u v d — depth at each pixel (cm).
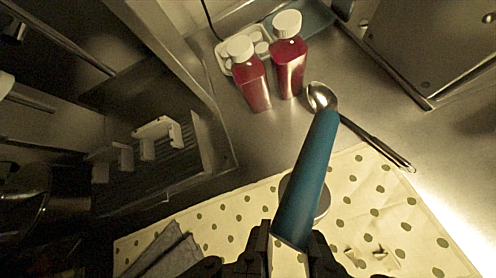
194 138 33.8
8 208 46.6
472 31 18.3
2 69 41.2
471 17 18.0
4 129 30.0
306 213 8.6
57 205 46.9
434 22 21.2
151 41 23.3
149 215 35.7
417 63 25.3
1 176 63.8
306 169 10.1
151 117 44.5
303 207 8.7
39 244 47.1
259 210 29.3
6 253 41.5
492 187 21.7
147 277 29.1
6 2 13.9
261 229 9.8
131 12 19.7
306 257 7.8
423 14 21.9
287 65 25.0
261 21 46.2
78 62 45.5
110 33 42.0
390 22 26.5
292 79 28.7
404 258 21.8
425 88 25.7
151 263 31.2
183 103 42.7
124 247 34.8
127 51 47.2
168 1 40.2
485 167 22.6
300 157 11.2
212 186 33.6
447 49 21.1
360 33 34.2
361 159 27.3
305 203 8.8
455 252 20.7
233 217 30.2
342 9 35.0
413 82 27.1
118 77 47.9
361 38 33.7
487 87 24.7
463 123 24.9
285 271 25.2
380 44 29.9
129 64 50.7
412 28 23.9
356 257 23.4
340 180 27.1
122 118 48.2
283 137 32.7
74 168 56.8
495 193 21.5
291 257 25.6
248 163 33.0
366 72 32.1
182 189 34.3
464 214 21.6
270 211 28.7
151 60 46.6
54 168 51.1
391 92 29.5
